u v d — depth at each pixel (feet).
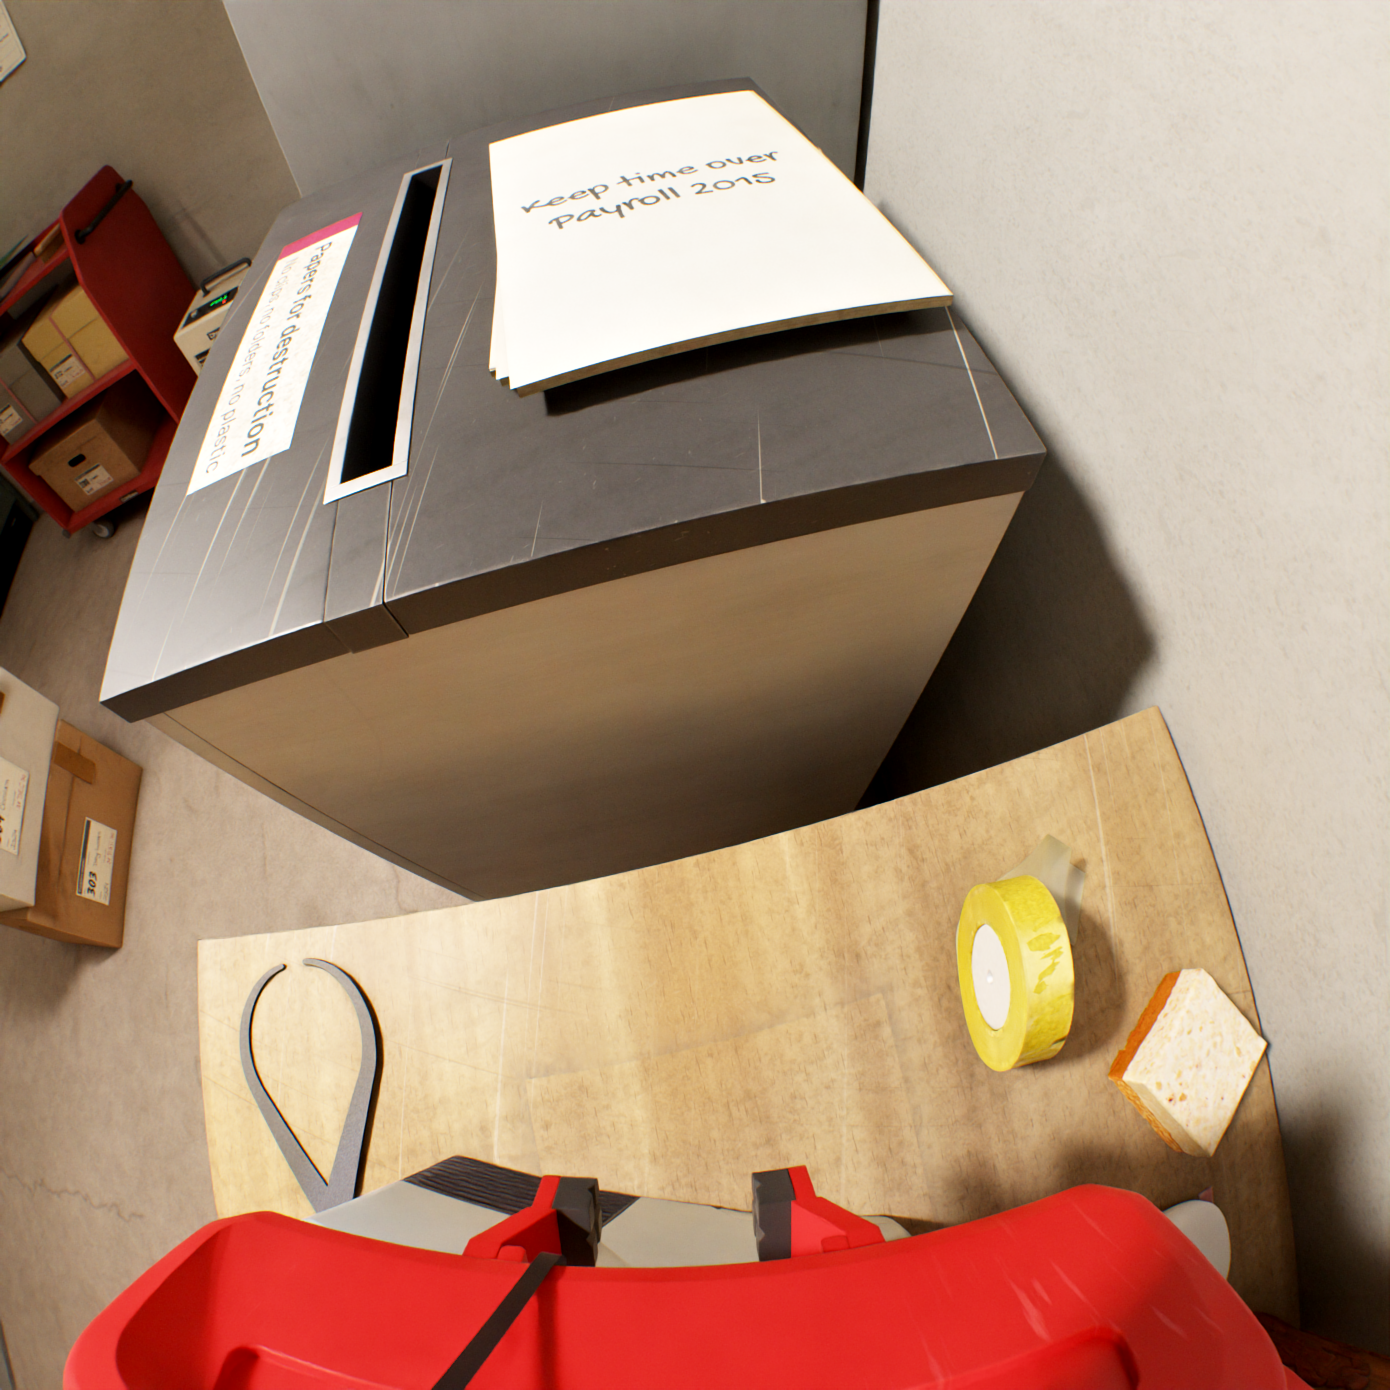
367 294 1.082
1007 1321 0.212
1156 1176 0.776
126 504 5.584
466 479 0.817
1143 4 0.633
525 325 0.869
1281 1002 0.833
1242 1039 0.762
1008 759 2.039
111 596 4.978
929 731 2.747
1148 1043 0.836
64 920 2.933
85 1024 3.171
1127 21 0.690
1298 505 0.734
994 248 1.436
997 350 1.584
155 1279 0.185
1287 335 0.661
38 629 4.967
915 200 1.747
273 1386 0.164
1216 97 0.598
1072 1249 0.247
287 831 3.807
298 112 1.362
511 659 0.939
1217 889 0.987
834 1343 0.226
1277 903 0.866
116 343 3.800
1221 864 1.040
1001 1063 0.798
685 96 1.419
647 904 1.108
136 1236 2.487
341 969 1.078
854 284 0.859
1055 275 1.232
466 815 1.455
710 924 1.085
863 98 1.811
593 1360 0.223
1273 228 0.609
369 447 0.969
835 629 1.087
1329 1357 0.324
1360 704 0.653
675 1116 0.947
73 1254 2.301
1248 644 0.915
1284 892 0.847
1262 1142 0.744
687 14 1.440
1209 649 1.030
